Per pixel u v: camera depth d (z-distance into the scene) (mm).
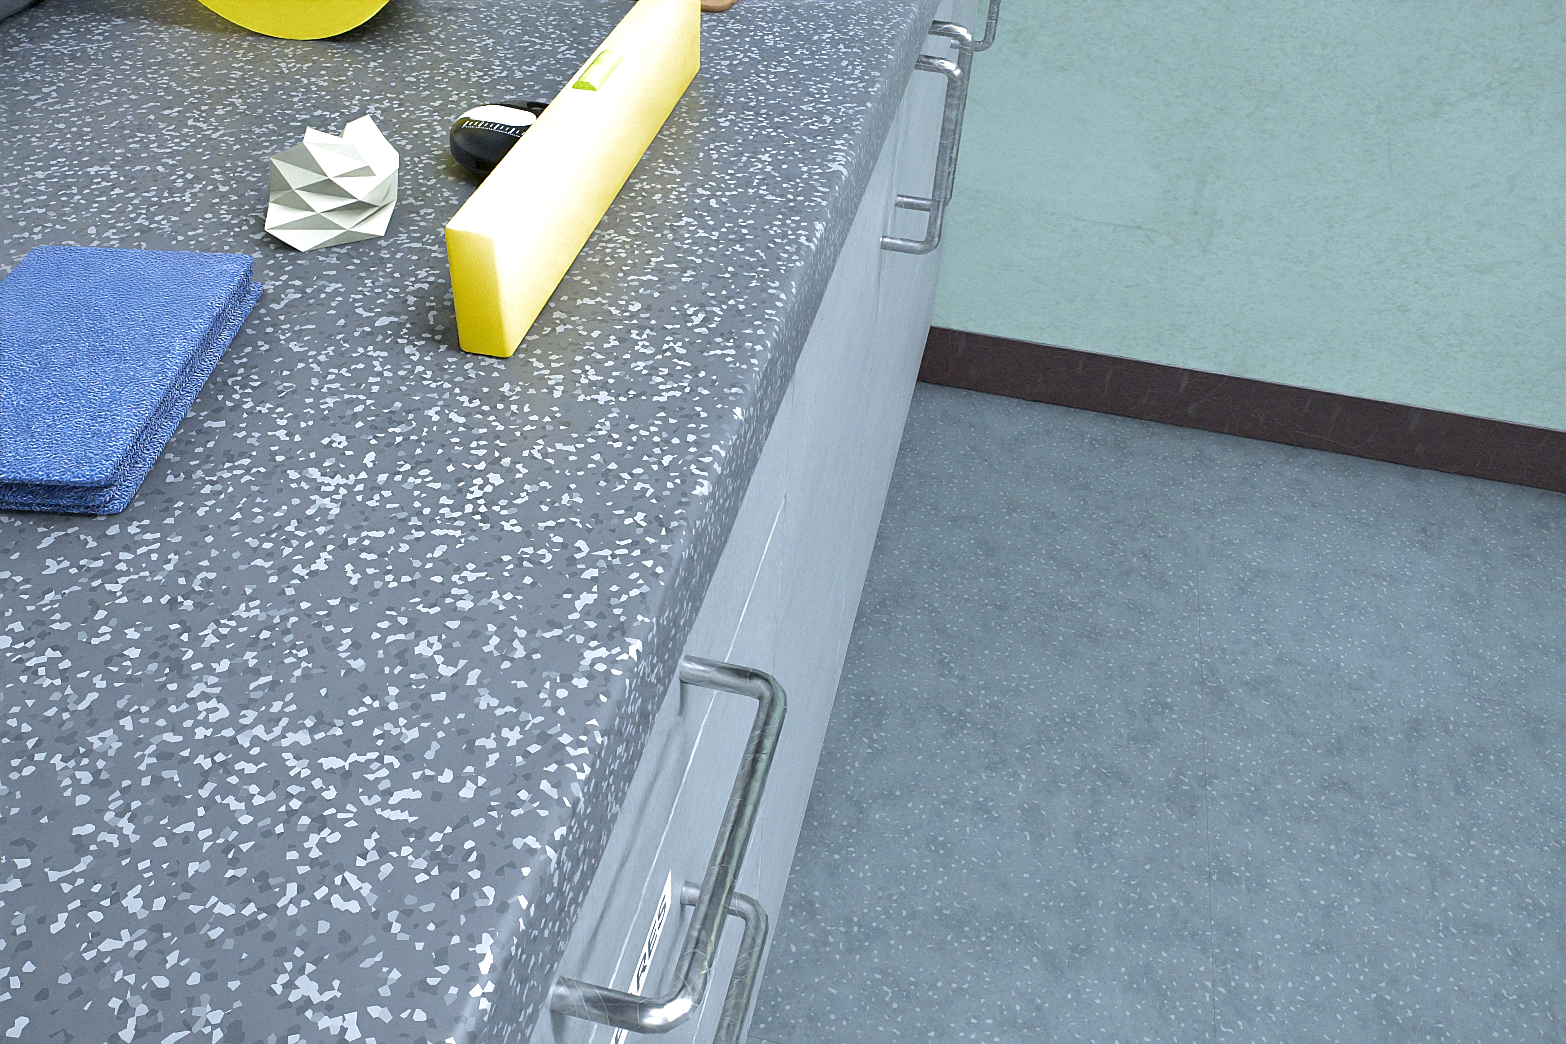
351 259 393
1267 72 1499
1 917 216
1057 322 1778
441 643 271
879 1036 1104
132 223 404
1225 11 1466
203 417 328
